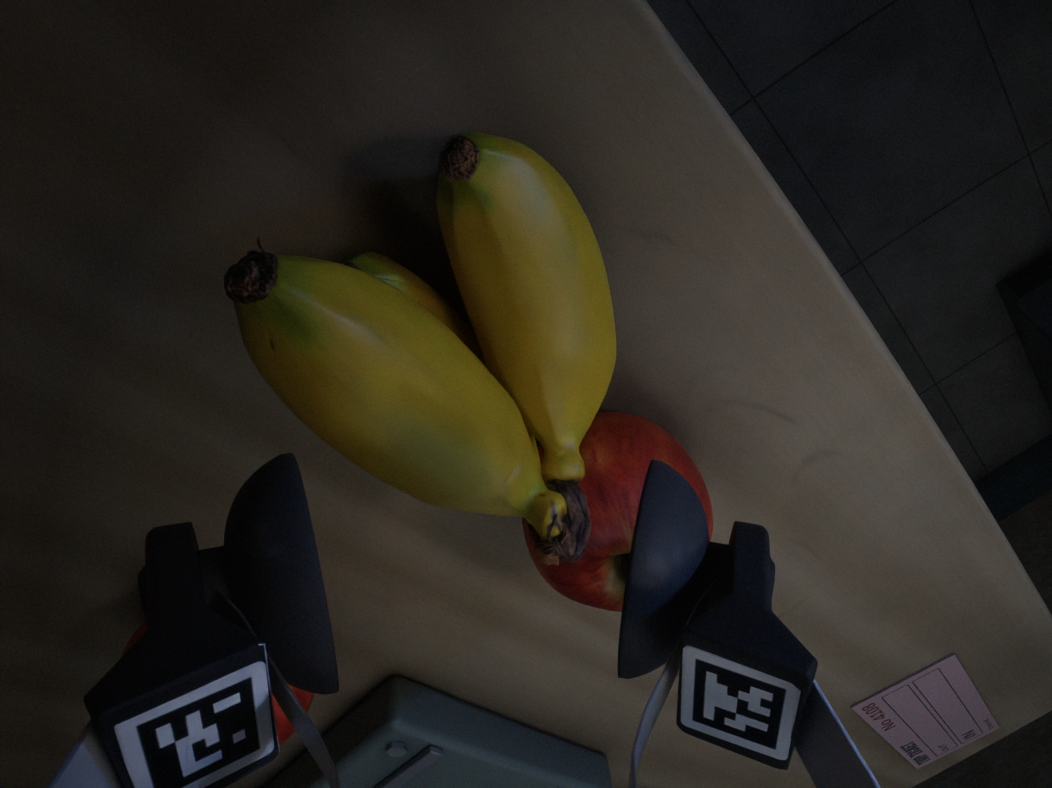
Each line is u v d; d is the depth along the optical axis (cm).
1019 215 107.3
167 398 19.1
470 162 14.8
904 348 121.8
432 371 15.0
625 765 45.6
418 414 15.1
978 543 39.0
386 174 17.0
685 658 10.9
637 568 11.7
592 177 19.1
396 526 26.2
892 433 31.0
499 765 35.6
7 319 16.1
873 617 41.3
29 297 15.9
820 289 24.5
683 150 19.4
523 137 17.6
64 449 19.0
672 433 27.4
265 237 17.0
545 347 18.3
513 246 16.5
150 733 7.1
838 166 93.4
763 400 27.5
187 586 8.4
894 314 115.8
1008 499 148.9
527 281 17.2
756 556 12.7
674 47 17.2
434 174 17.5
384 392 14.2
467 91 16.2
